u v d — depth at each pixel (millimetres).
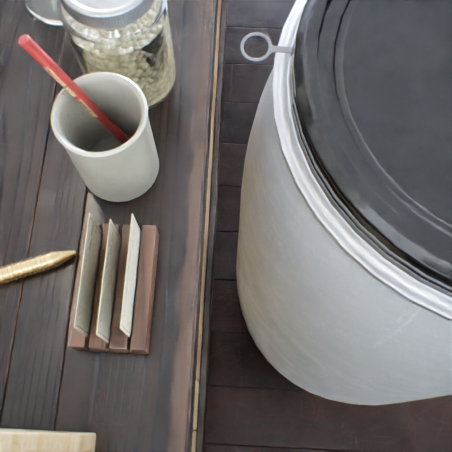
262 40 1650
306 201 493
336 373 780
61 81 404
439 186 461
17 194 494
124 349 429
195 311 460
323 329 635
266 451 1281
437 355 540
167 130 514
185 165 503
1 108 523
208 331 1262
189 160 504
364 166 467
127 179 451
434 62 501
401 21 516
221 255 1434
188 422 431
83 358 447
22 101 525
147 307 438
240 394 1322
